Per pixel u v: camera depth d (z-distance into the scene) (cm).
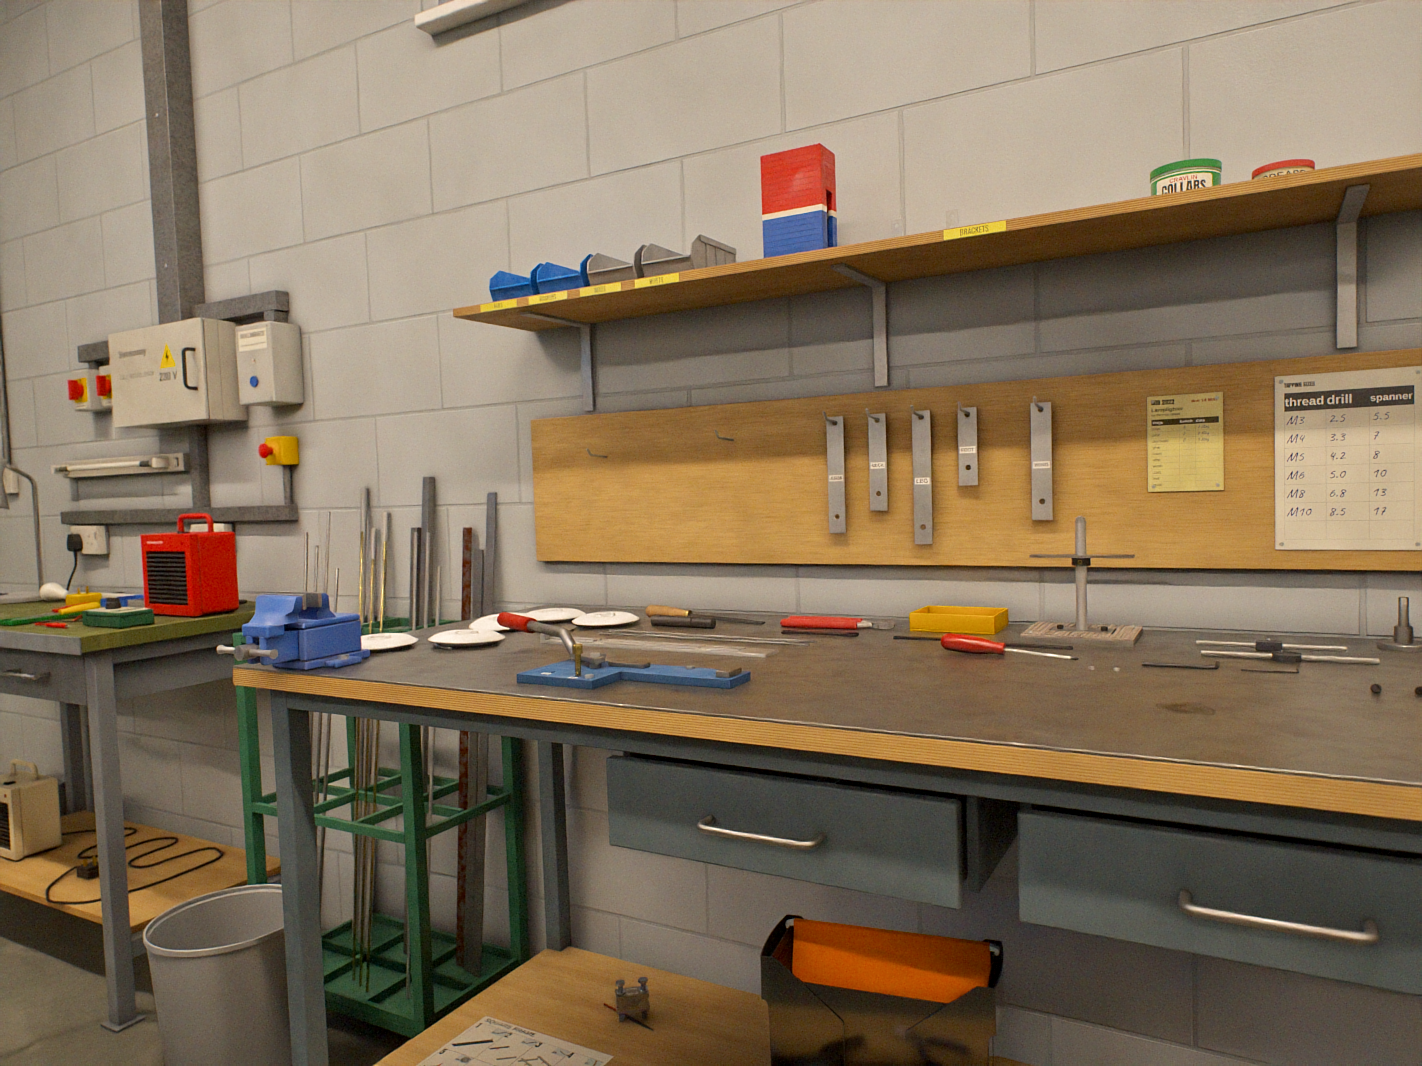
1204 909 84.7
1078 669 125.2
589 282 182.1
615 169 199.0
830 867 106.0
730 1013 182.2
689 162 190.5
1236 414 145.2
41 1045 208.2
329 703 145.5
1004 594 165.7
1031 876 95.4
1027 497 160.9
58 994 229.7
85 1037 210.7
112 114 283.5
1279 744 88.6
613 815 120.1
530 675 127.9
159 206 262.8
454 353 223.8
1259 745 88.5
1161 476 150.6
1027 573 163.6
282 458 248.2
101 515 293.8
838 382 178.1
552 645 159.0
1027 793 95.6
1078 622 148.9
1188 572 151.5
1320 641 139.0
